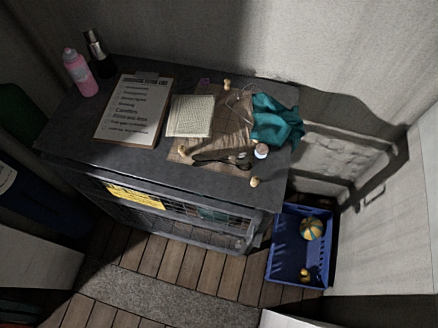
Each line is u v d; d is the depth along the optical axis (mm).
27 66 1089
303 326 679
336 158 1279
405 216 859
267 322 1171
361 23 671
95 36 804
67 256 1338
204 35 853
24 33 1030
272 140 790
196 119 839
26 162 1210
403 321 722
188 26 836
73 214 1361
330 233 1433
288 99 901
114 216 1443
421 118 885
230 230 992
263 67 912
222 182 758
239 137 826
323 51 787
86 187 1052
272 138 788
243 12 744
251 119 858
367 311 930
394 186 982
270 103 857
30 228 1315
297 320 747
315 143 1219
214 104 864
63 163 824
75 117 862
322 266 1425
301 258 1521
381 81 816
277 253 1536
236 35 823
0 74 973
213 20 794
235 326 1353
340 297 1200
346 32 708
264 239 1582
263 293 1436
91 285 1434
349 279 1164
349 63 796
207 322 1361
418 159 856
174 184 754
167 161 787
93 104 888
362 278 1046
